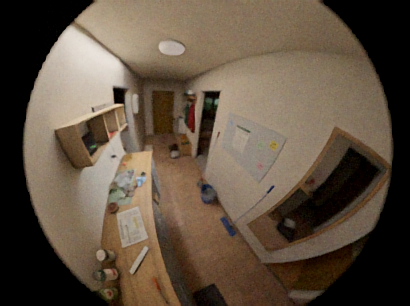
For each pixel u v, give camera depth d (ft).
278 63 1.579
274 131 2.224
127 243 1.085
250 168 3.150
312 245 0.842
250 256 2.622
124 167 3.125
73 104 0.714
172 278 0.884
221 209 5.133
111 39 0.848
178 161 8.550
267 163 2.519
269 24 0.687
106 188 1.902
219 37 1.586
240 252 2.864
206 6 0.582
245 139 3.236
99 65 1.162
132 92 5.005
